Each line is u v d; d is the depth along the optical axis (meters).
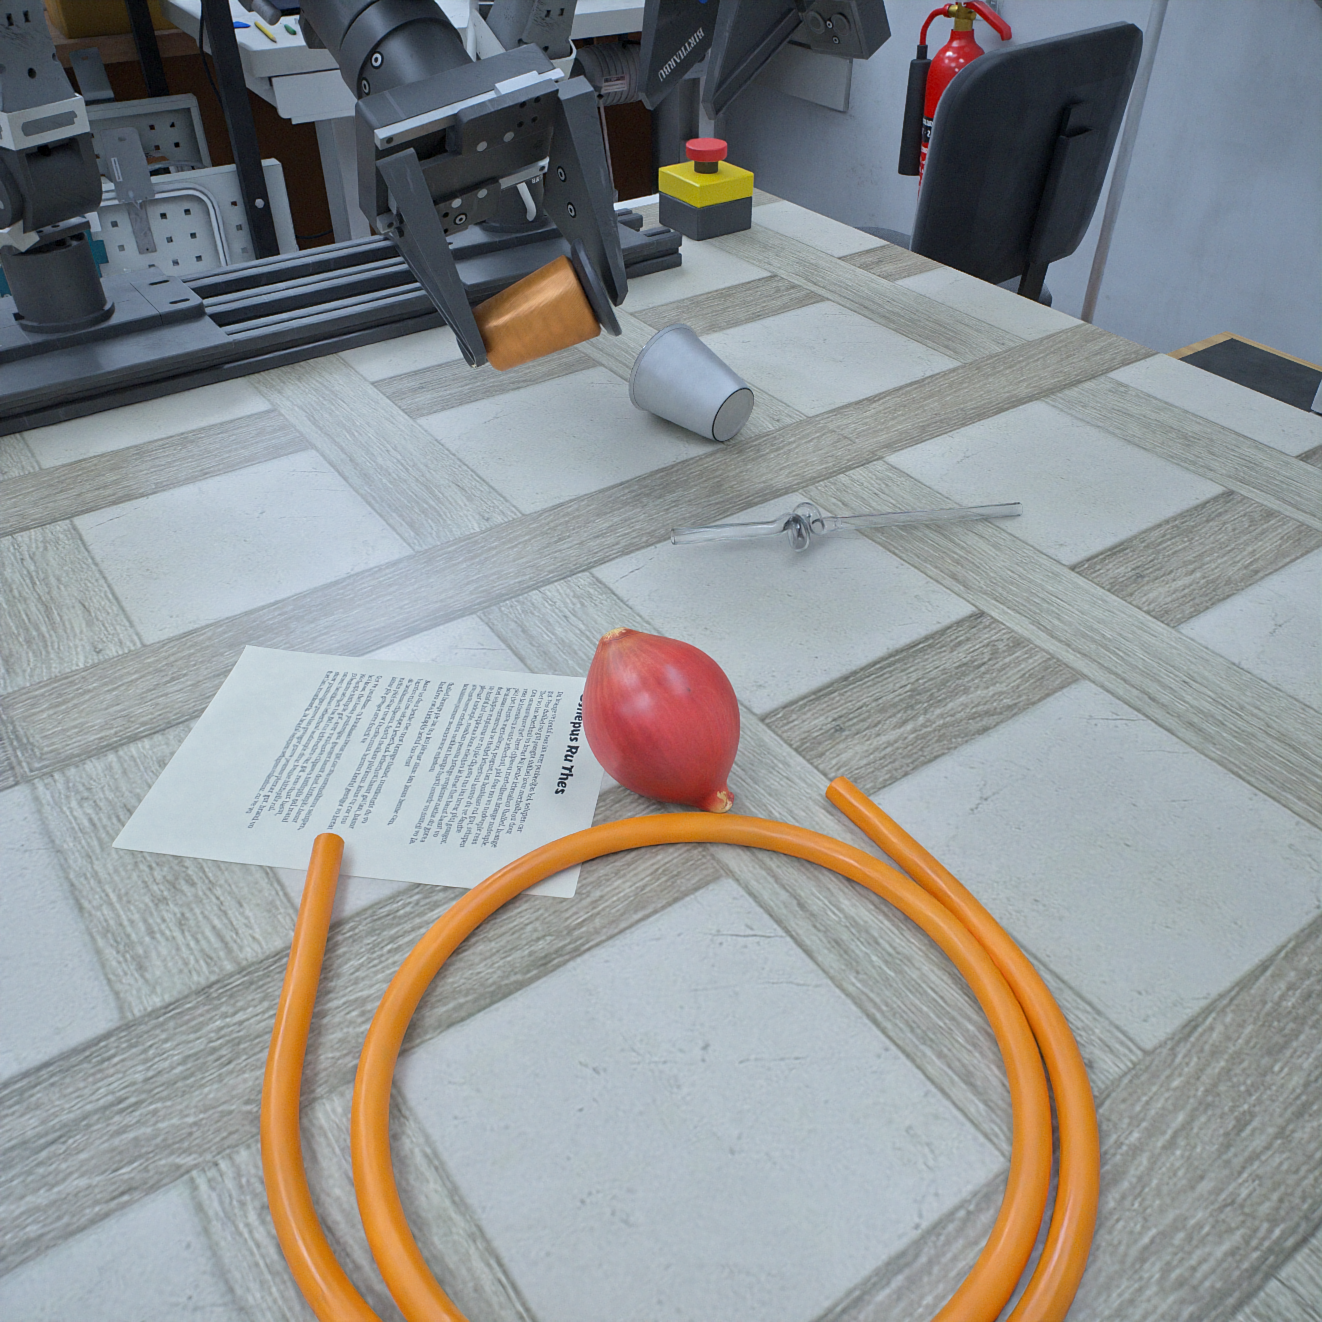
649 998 0.466
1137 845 0.531
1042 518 0.750
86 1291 0.378
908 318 1.003
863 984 0.471
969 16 2.124
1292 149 1.814
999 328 0.987
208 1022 0.457
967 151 1.404
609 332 0.591
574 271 0.575
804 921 0.496
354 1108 0.416
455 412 0.863
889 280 1.072
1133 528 0.741
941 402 0.879
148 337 0.878
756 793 0.556
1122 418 0.859
